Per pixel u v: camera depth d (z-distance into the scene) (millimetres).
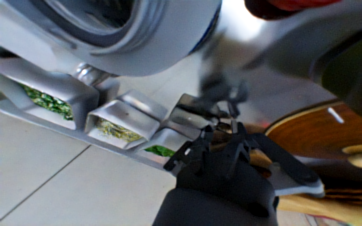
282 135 157
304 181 61
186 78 131
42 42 89
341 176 240
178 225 52
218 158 106
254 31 85
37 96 180
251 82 117
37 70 146
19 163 195
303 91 113
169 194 73
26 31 84
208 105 158
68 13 50
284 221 581
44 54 98
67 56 102
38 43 90
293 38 83
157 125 213
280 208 247
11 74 128
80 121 213
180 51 54
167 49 55
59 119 235
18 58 143
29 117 219
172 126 228
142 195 276
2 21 80
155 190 300
